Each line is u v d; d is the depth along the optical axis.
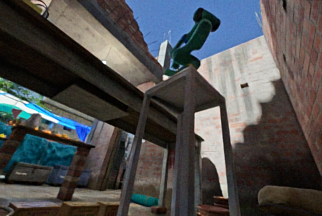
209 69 3.077
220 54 3.106
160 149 2.819
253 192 1.695
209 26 0.960
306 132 1.554
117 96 1.020
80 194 2.478
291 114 1.843
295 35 1.140
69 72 1.015
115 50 3.449
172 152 2.356
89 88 1.042
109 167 3.775
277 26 1.595
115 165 4.778
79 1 2.361
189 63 1.055
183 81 0.794
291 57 1.394
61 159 3.630
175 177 0.885
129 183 0.654
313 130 1.310
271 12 1.688
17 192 1.919
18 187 2.301
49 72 1.045
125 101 1.072
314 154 1.474
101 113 1.317
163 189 1.996
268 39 2.336
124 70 4.049
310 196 0.760
